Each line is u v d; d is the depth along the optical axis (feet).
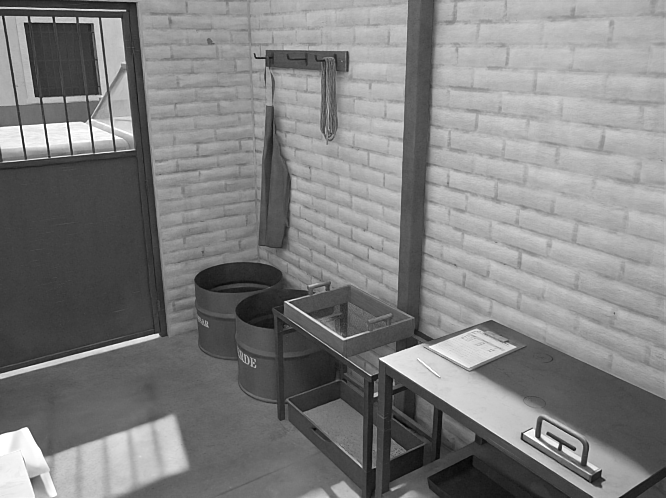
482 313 8.758
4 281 11.591
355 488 9.023
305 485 9.086
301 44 11.375
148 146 12.380
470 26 7.984
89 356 12.839
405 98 8.768
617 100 6.542
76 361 12.638
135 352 12.999
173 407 11.037
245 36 12.816
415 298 9.637
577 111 6.933
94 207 12.160
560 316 7.634
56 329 12.373
